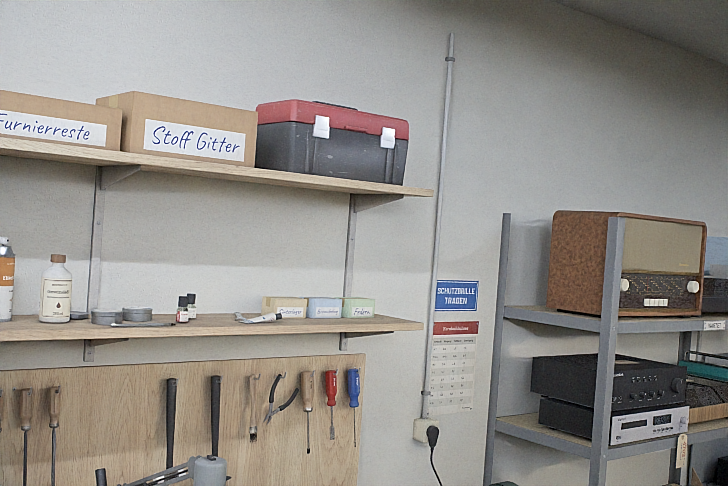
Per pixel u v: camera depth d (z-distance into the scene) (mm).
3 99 1555
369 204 2313
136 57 1949
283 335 2252
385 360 2488
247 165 1889
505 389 2837
